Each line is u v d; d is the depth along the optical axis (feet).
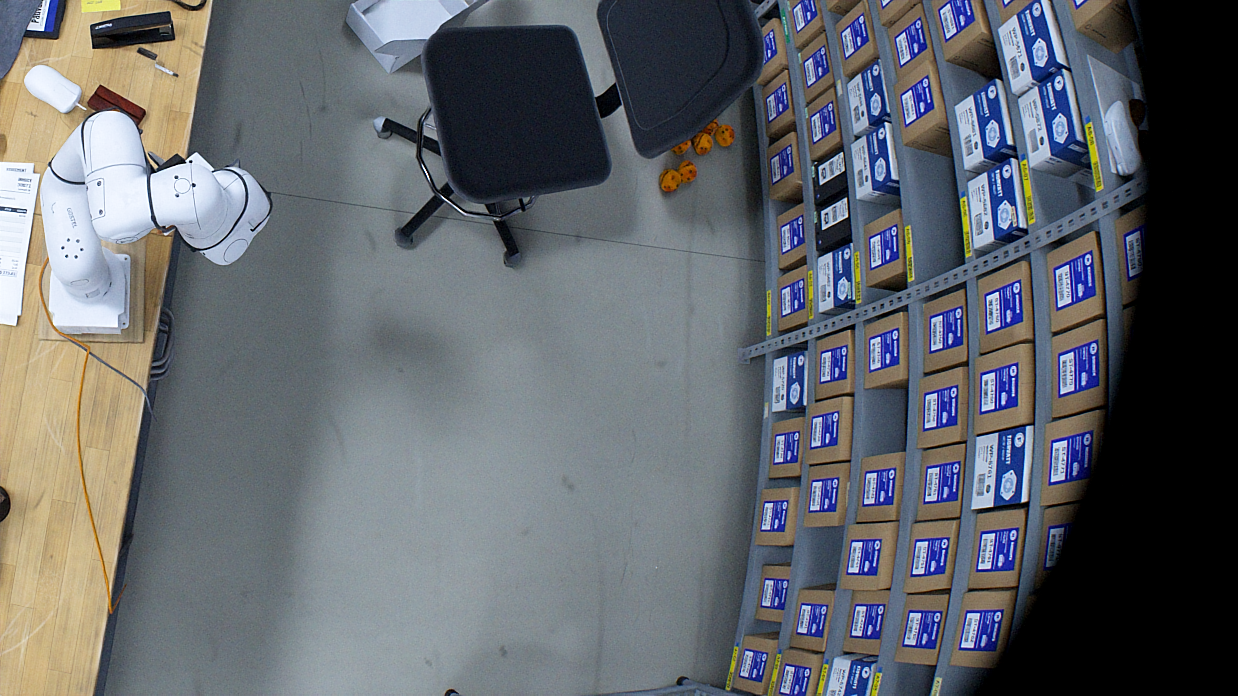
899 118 5.619
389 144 8.693
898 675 3.933
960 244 5.212
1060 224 3.421
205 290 8.176
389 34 9.125
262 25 9.164
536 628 6.932
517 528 7.311
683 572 7.030
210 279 8.214
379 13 9.215
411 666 6.857
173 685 6.833
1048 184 3.790
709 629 6.767
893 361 5.223
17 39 5.530
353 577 7.197
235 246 4.208
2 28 5.593
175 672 6.881
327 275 8.223
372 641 6.964
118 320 4.693
